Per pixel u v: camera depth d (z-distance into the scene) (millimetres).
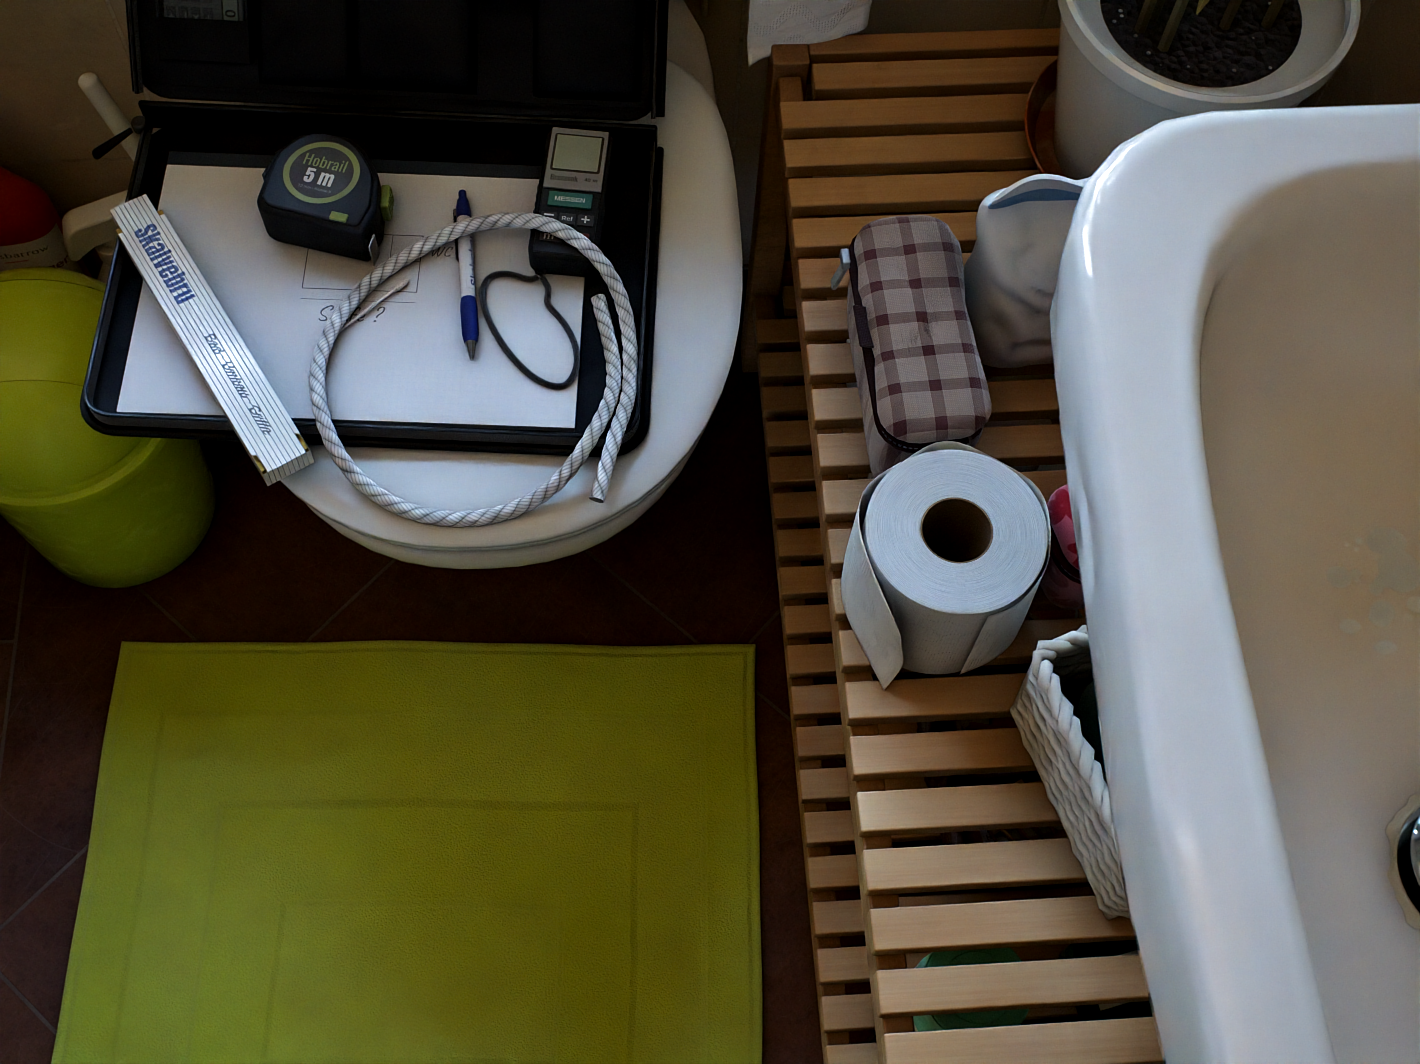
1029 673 945
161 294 1074
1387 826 695
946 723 1279
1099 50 1027
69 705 1459
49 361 1253
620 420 1052
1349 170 679
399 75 1127
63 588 1507
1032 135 1188
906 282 1029
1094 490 633
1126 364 633
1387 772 706
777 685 1489
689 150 1183
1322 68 1025
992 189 1182
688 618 1514
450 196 1143
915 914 952
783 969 1378
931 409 988
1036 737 969
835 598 1038
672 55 1276
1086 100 1083
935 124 1208
